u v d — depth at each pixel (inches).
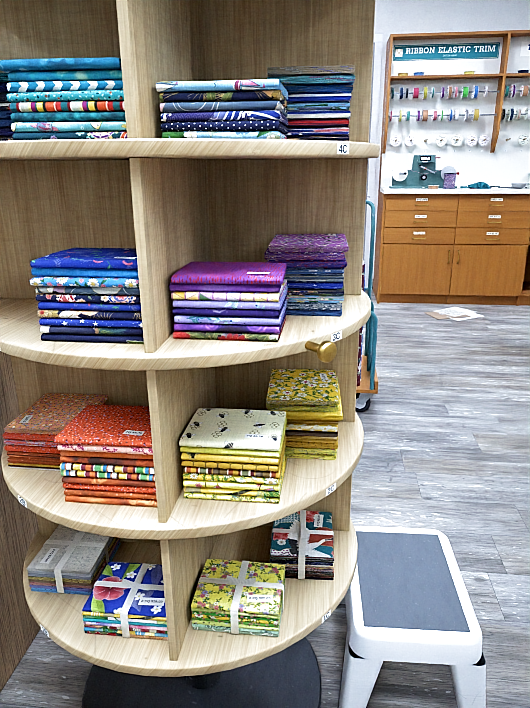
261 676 48.45
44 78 24.27
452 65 172.07
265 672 48.85
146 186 24.58
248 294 27.35
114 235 35.20
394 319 165.95
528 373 122.85
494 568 63.89
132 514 30.23
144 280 25.26
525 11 172.62
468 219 173.25
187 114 24.97
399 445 91.86
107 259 26.97
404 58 172.91
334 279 31.81
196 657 32.77
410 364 128.78
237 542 42.71
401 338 147.93
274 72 28.67
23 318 32.57
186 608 34.31
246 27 33.34
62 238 35.64
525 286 190.62
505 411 104.17
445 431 96.55
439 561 51.56
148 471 30.07
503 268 176.80
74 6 31.23
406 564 51.20
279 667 49.41
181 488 32.21
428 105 176.38
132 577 36.36
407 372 123.87
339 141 26.77
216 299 27.57
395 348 139.97
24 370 39.03
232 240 37.54
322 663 51.88
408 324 160.72
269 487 30.68
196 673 32.31
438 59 171.96
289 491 32.26
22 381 39.33
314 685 47.88
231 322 27.89
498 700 48.21
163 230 27.25
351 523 44.88
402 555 52.38
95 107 24.37
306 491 32.25
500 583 61.61
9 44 32.26
